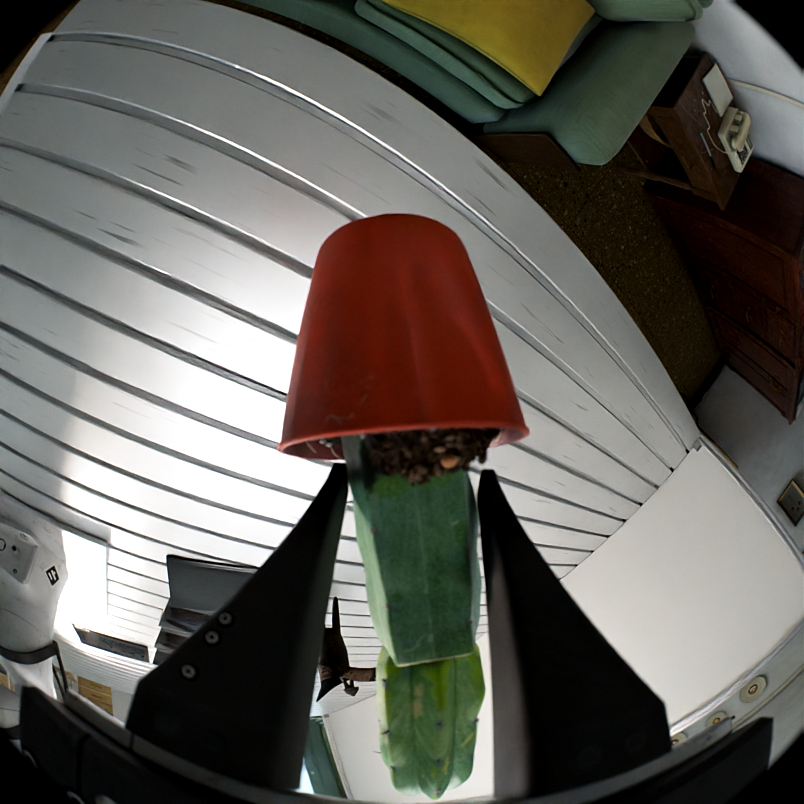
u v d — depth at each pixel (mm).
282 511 440
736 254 967
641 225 1379
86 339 255
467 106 777
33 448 282
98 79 127
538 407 478
